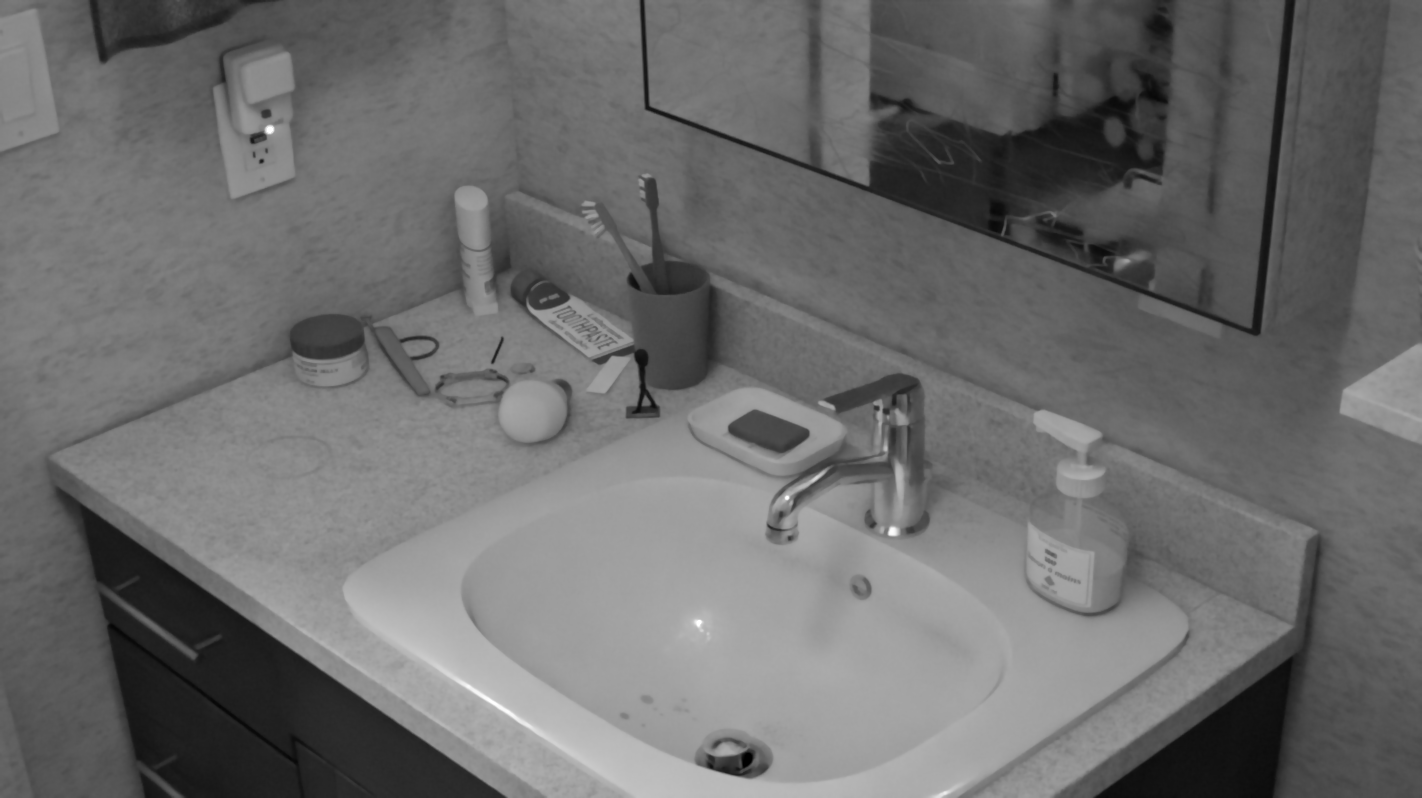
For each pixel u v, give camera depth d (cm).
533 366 211.9
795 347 203.1
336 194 213.4
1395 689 171.7
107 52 180.8
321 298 216.9
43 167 190.5
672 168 210.1
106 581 206.3
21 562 204.2
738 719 186.4
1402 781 174.9
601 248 218.3
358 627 176.2
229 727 199.0
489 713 166.3
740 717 186.6
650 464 194.3
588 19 210.3
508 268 232.3
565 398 199.8
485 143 223.8
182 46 195.5
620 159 215.3
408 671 171.0
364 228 217.3
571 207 224.0
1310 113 146.5
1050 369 185.1
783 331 203.4
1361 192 155.2
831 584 187.8
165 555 189.7
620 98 211.5
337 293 218.0
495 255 230.4
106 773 220.5
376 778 180.7
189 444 201.5
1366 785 177.8
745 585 193.1
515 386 198.3
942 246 188.5
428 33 213.6
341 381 209.7
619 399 206.6
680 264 208.0
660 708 187.3
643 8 185.4
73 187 193.3
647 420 203.1
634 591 193.5
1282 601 172.8
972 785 156.3
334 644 174.3
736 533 192.5
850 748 181.6
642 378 201.2
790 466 190.4
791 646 190.1
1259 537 171.9
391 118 214.5
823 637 188.8
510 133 225.6
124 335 202.8
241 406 207.3
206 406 207.5
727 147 203.3
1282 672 176.4
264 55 197.8
